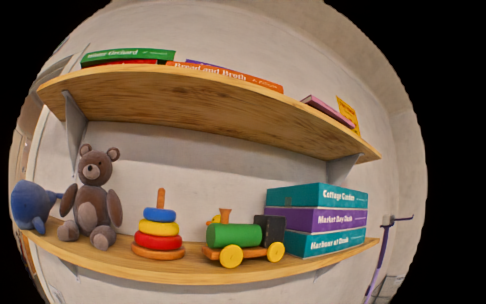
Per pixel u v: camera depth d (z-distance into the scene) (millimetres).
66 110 258
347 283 638
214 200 481
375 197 758
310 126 370
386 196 842
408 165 868
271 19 640
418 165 647
